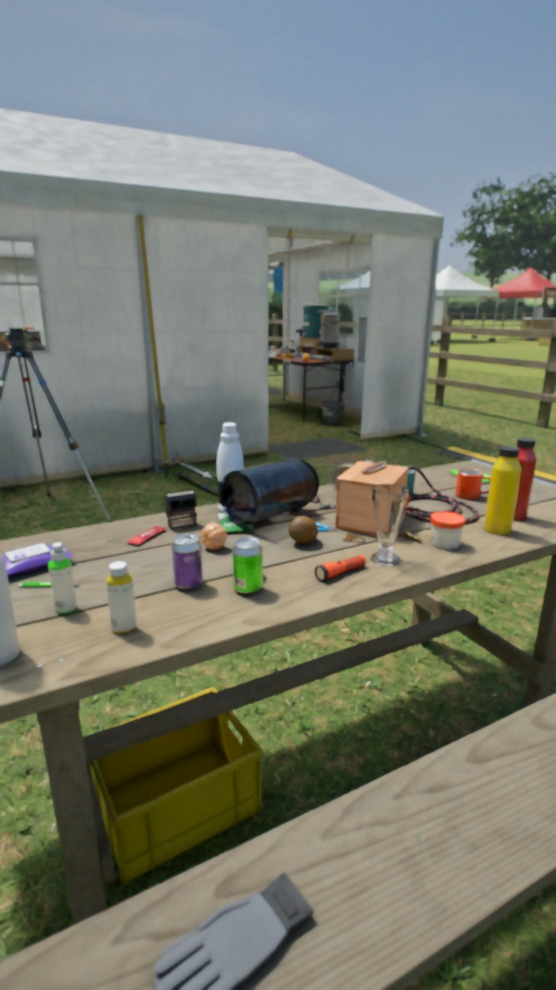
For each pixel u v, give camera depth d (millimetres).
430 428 6322
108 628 1041
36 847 1392
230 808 1422
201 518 1591
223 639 1008
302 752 1691
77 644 991
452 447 5259
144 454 4579
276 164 6241
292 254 7734
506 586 2708
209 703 1482
